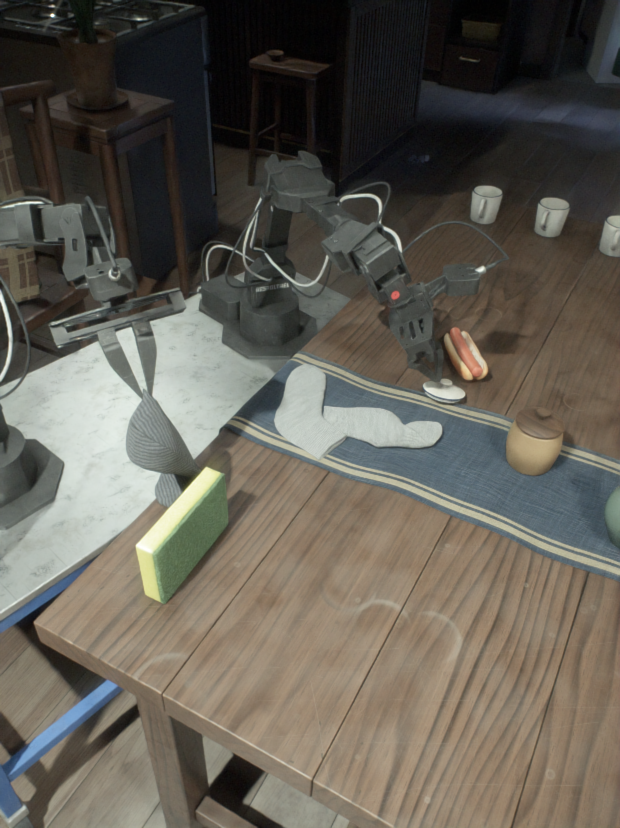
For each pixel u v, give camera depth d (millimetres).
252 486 1004
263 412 1121
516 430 1009
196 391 1427
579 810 696
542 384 1200
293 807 1393
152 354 835
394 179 3699
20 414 1360
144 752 1463
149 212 2659
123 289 743
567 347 1284
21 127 2549
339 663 803
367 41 3227
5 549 1119
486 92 4824
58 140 2021
